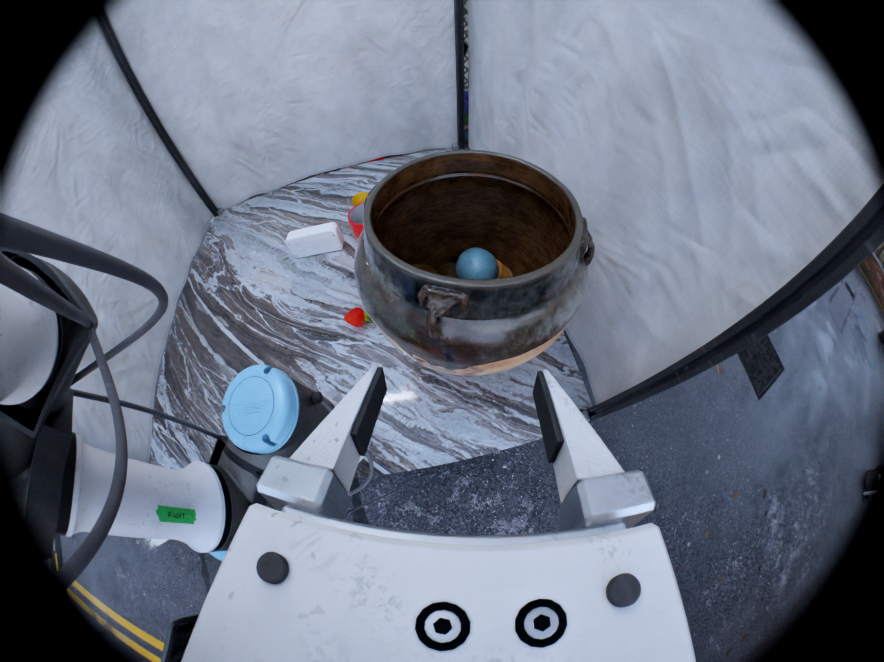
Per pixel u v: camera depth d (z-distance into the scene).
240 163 0.646
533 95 0.336
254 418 0.206
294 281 0.548
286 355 0.462
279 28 0.353
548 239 0.348
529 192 0.313
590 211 0.306
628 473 0.051
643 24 0.109
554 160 0.363
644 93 0.155
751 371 1.198
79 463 0.057
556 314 0.224
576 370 0.424
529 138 0.402
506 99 0.426
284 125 0.597
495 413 0.400
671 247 0.202
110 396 0.057
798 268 0.080
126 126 0.294
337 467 0.062
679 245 0.192
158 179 0.458
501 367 0.254
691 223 0.171
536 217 0.347
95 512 0.054
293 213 0.675
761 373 1.175
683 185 0.163
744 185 0.108
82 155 0.190
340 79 0.529
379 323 0.251
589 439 0.065
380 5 0.375
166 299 0.080
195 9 0.202
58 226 0.171
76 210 0.211
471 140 0.752
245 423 0.204
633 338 0.290
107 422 0.263
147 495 0.098
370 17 0.400
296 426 0.225
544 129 0.354
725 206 0.132
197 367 0.454
